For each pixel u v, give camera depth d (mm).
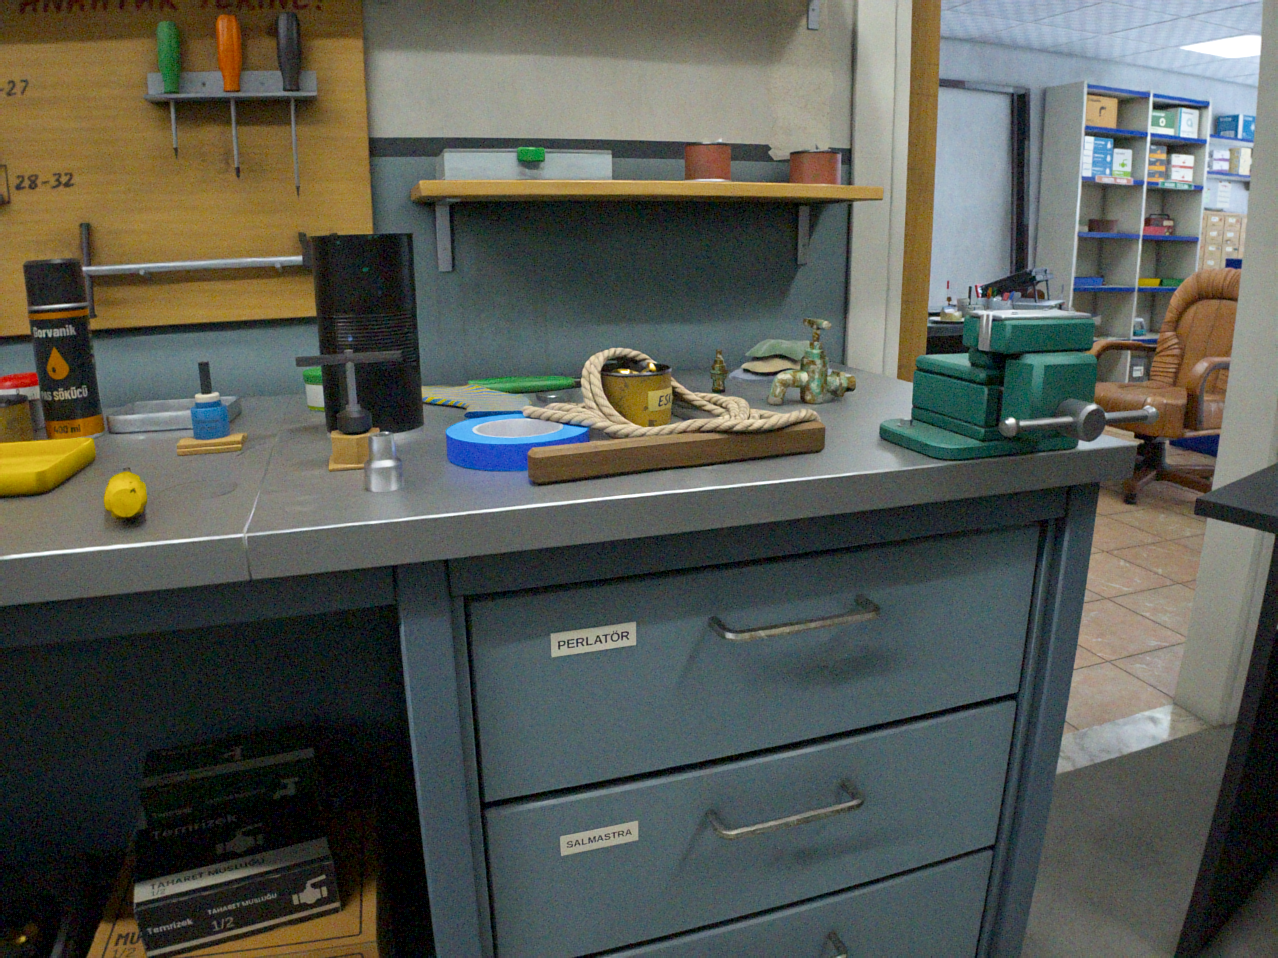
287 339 1125
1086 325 741
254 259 1061
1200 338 3815
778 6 1213
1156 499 3714
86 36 953
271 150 1051
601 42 1154
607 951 856
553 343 1236
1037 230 5891
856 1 1241
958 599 870
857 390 1125
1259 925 1330
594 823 800
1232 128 6025
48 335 845
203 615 630
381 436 701
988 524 838
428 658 688
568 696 759
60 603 596
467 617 716
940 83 5360
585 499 666
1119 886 1455
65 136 973
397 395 861
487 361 1214
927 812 933
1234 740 1170
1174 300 3936
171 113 989
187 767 1092
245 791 1091
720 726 817
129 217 1018
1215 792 1697
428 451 821
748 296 1310
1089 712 2034
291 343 1127
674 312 1281
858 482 737
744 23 1206
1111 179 5522
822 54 1251
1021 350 724
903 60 1290
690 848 842
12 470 756
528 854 787
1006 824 972
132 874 945
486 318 1199
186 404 1006
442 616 683
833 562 810
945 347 4193
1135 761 1825
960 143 5542
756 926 897
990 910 1004
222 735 1223
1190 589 2738
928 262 1554
